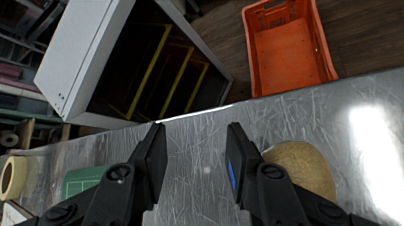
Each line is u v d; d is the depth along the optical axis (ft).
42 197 1.049
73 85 1.524
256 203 0.225
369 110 0.361
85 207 0.183
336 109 0.393
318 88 0.422
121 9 1.462
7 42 6.239
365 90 0.372
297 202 0.171
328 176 0.294
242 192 0.256
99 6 1.610
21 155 1.404
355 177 0.349
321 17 3.142
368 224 0.170
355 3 2.894
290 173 0.305
